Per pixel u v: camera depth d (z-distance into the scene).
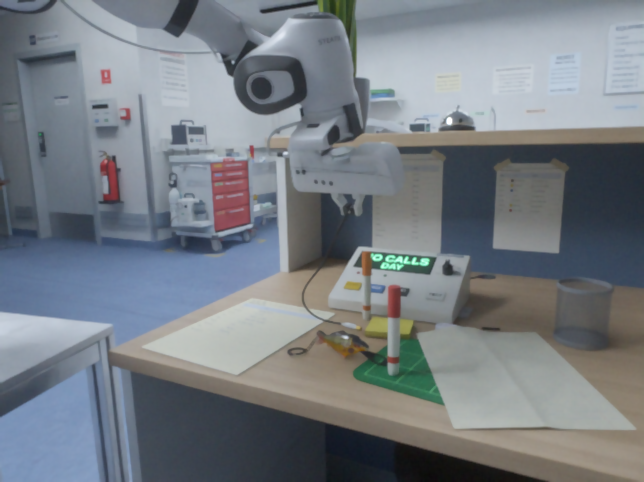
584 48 5.143
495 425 0.575
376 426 0.607
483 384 0.671
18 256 5.055
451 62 5.765
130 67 4.879
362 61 6.248
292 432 1.369
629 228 1.086
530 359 0.748
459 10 5.622
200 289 3.763
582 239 1.132
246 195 5.387
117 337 2.845
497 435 0.560
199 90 5.615
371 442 1.497
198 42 5.543
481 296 1.058
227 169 5.057
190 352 0.796
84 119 5.290
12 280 4.132
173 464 0.944
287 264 1.282
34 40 5.434
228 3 5.340
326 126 0.713
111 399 0.921
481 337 0.826
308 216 1.362
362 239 1.385
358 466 1.535
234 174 5.106
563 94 5.306
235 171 5.180
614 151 1.072
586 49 5.136
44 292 3.767
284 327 0.896
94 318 3.170
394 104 6.163
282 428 1.317
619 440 0.546
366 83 1.204
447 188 1.251
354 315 0.958
